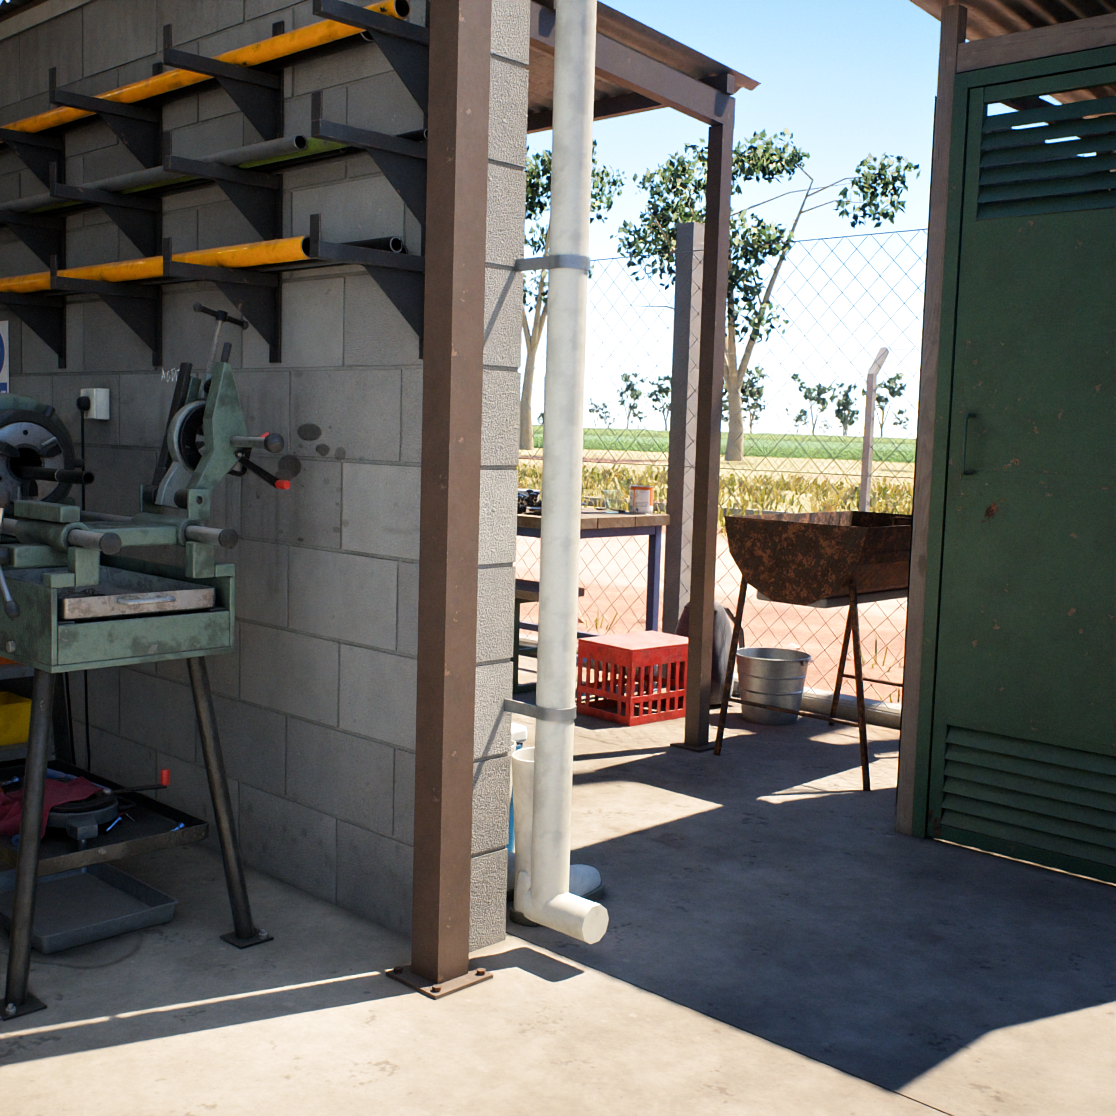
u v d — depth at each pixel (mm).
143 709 3535
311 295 2920
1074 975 2693
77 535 2387
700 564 4496
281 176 2968
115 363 3550
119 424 3560
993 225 3368
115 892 3001
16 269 3949
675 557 5620
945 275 3463
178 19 3249
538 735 2663
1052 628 3310
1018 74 3301
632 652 4836
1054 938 2893
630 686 5263
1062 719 3303
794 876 3252
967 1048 2354
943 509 3500
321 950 2708
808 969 2684
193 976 2562
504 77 2578
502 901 2776
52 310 3724
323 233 2877
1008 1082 2233
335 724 2932
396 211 2701
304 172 2916
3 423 2792
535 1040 2336
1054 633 3307
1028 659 3358
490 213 2582
